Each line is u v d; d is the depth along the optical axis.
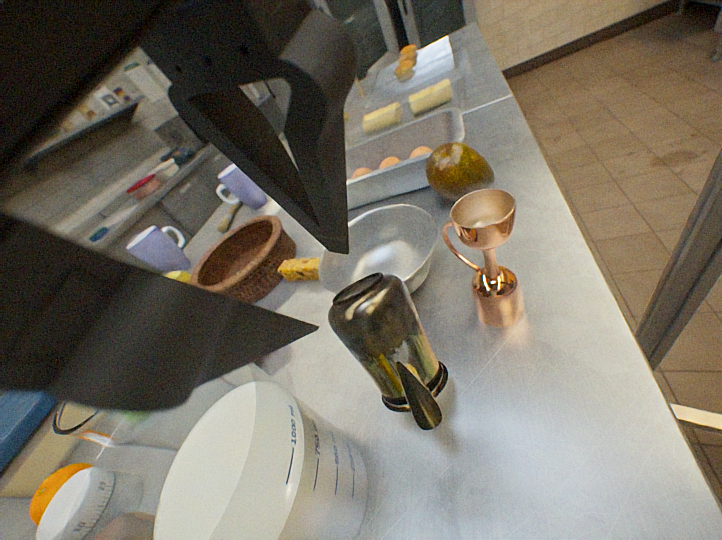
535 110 2.141
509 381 0.223
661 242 1.097
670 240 1.087
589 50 2.397
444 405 0.232
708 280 0.375
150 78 2.604
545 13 2.343
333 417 0.268
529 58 2.583
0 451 0.343
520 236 0.313
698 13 2.042
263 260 0.430
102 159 2.174
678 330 0.462
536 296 0.259
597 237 1.229
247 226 0.554
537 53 2.546
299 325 0.093
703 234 0.333
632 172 1.374
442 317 0.288
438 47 1.071
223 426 0.189
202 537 0.147
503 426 0.206
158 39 0.063
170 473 0.182
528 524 0.169
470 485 0.192
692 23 1.992
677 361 0.848
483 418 0.214
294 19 0.060
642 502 0.156
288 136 0.075
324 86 0.060
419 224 0.338
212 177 2.257
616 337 0.211
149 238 0.607
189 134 2.320
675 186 1.227
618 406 0.186
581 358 0.212
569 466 0.177
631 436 0.174
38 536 0.254
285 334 0.085
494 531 0.173
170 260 0.647
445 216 0.393
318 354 0.328
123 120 2.348
